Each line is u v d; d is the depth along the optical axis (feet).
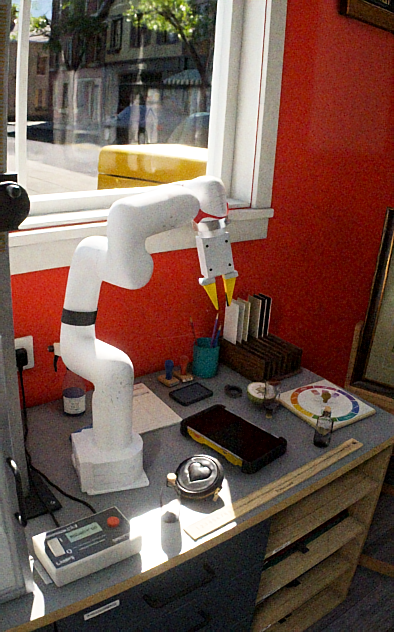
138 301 4.777
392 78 5.982
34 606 2.559
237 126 5.151
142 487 3.576
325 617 5.458
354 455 4.039
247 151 5.111
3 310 2.855
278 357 5.053
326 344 6.805
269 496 3.538
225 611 3.684
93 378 3.350
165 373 5.120
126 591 2.901
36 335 4.255
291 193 5.526
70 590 2.696
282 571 4.388
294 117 5.205
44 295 4.187
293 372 5.209
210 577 3.181
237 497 3.539
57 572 2.647
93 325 3.614
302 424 4.426
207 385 4.956
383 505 7.300
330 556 5.248
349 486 4.689
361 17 5.153
